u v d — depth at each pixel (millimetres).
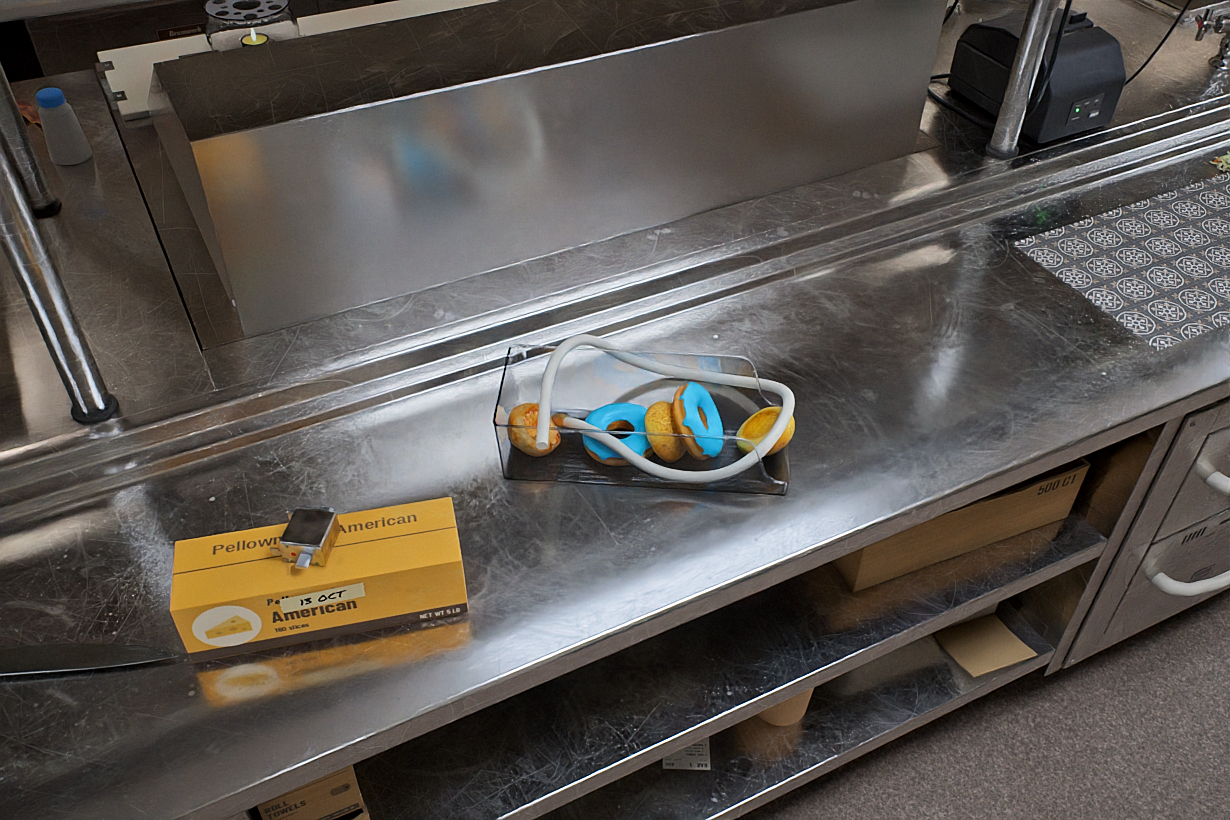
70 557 1257
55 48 2970
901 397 1476
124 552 1263
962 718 2106
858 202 1735
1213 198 1843
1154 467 1647
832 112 1708
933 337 1570
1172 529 1814
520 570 1251
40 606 1208
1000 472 1380
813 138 1723
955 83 1990
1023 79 1751
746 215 1704
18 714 1112
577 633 1189
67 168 1769
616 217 1637
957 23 2222
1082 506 1771
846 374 1509
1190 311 1620
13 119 1575
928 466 1382
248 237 1381
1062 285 1665
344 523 1181
